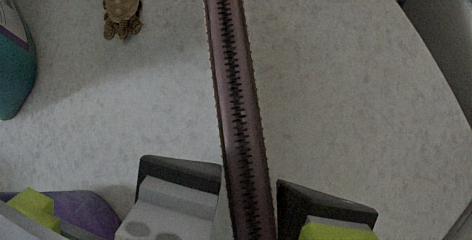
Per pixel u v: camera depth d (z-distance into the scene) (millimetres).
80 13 251
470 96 296
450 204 214
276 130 229
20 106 232
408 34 241
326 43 240
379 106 231
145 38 244
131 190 223
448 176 219
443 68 326
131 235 65
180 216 80
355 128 228
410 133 227
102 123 232
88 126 232
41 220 70
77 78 240
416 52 239
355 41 241
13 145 230
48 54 245
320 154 226
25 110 236
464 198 215
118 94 236
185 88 236
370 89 233
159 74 238
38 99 237
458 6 250
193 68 239
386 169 222
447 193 216
